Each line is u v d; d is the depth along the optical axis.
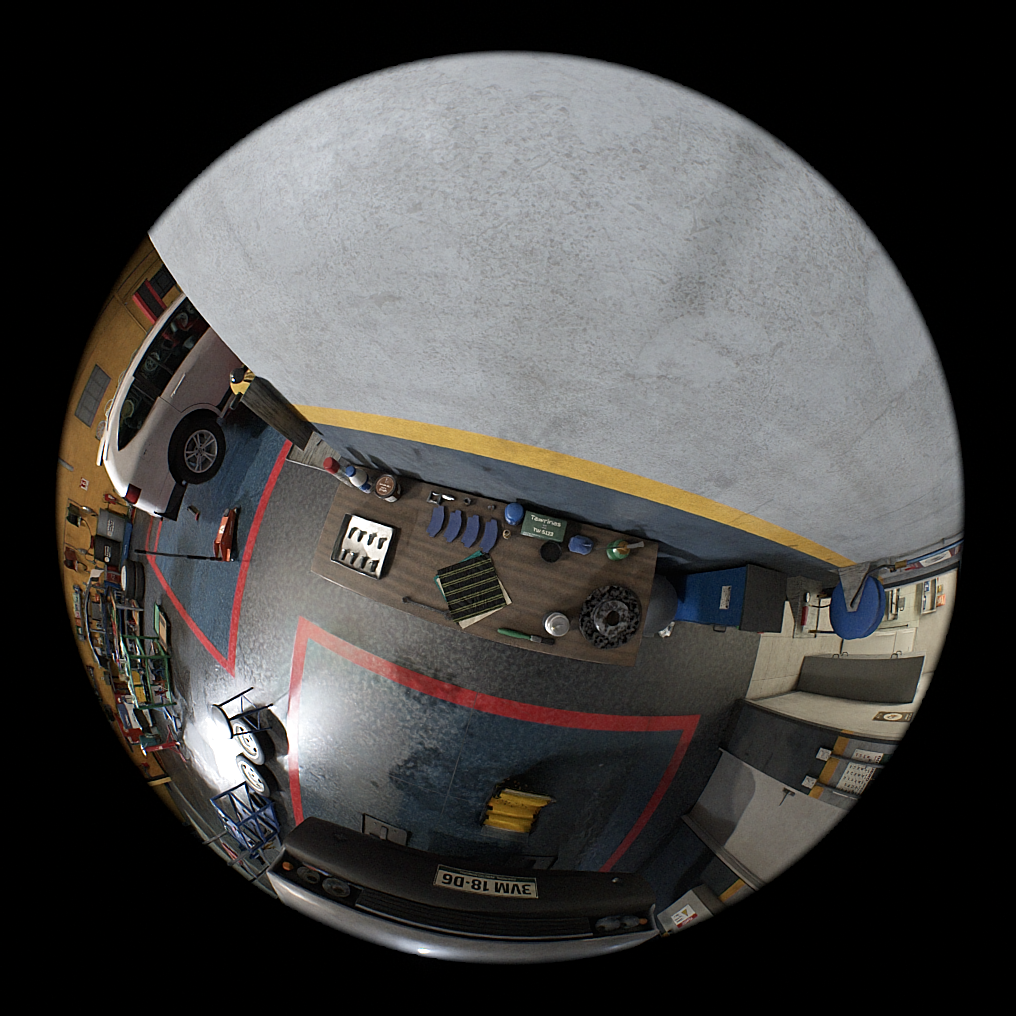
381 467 1.118
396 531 1.067
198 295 0.187
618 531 1.104
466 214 0.173
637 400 0.391
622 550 0.968
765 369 0.226
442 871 0.352
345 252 0.213
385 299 0.300
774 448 0.342
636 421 0.441
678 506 0.708
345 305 0.310
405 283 0.272
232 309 0.269
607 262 0.200
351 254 0.218
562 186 0.128
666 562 1.437
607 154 0.081
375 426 0.733
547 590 1.012
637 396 0.383
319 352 0.430
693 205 0.099
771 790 0.559
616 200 0.128
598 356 0.335
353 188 0.121
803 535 0.566
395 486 1.029
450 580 1.013
